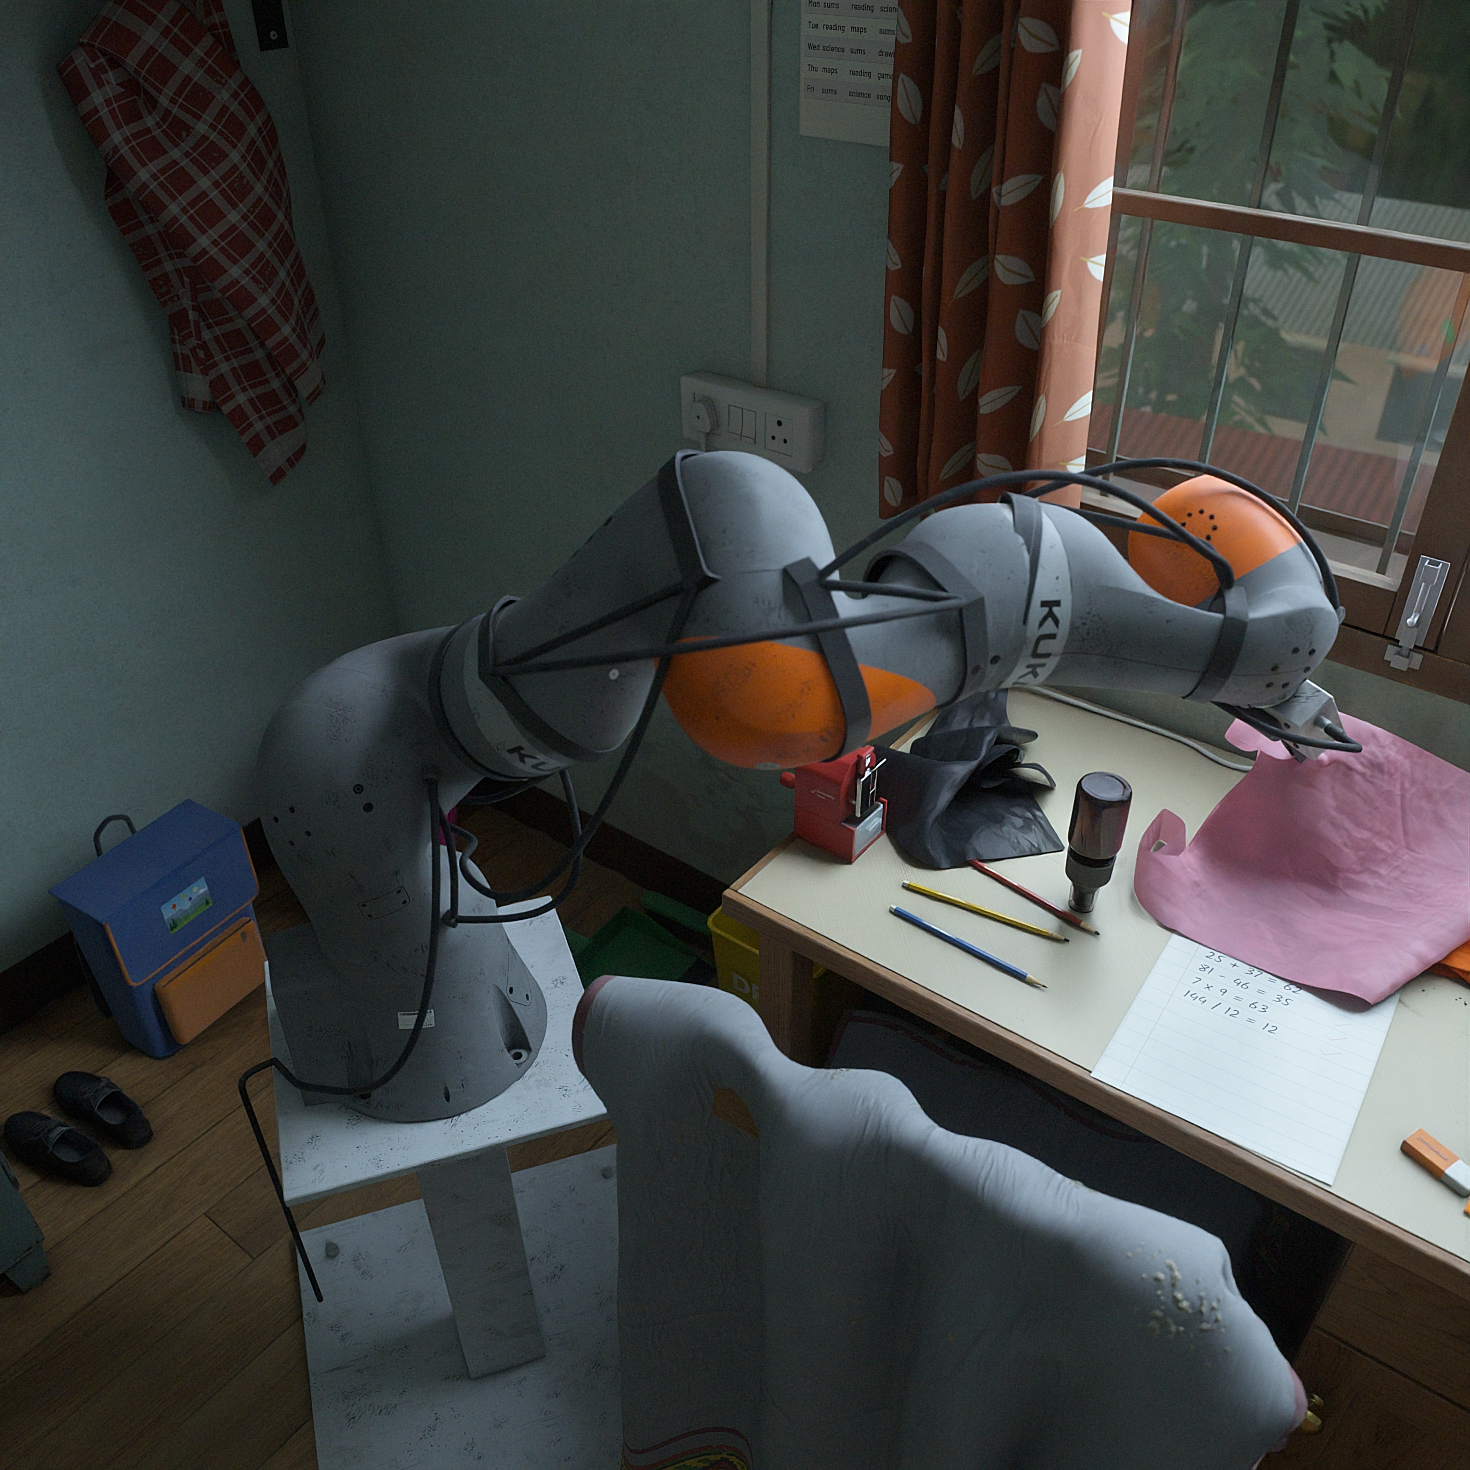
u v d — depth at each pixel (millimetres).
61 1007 2202
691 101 1557
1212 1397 771
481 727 962
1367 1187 1022
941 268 1358
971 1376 854
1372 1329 1080
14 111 1659
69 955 2201
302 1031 1222
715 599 825
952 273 1338
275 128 1806
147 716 2164
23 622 1928
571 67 1643
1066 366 1324
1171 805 1430
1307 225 1197
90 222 1794
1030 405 1416
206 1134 1984
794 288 1596
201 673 2221
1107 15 1136
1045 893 1315
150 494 2024
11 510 1853
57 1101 2011
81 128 1736
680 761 2191
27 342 1785
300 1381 1659
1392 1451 1146
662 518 864
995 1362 851
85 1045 2131
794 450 1662
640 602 841
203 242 1757
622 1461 1298
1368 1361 1101
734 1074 936
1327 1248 1797
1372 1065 1122
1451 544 1248
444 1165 1394
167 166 1704
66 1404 1629
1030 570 880
